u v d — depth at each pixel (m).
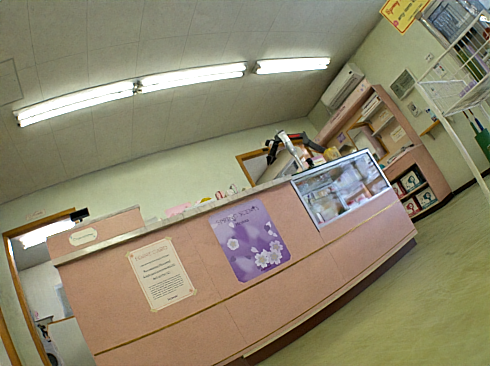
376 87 3.815
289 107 4.776
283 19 2.832
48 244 1.251
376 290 1.675
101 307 1.258
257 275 1.633
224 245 1.649
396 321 1.009
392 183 4.202
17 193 2.897
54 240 1.274
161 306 1.375
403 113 3.758
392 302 1.267
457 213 2.243
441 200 3.239
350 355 0.948
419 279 1.332
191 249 1.574
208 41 2.657
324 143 5.076
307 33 3.223
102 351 1.153
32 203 3.026
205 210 1.664
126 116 3.008
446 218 2.402
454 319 0.705
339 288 1.765
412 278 1.431
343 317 1.521
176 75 2.827
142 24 2.081
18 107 1.974
